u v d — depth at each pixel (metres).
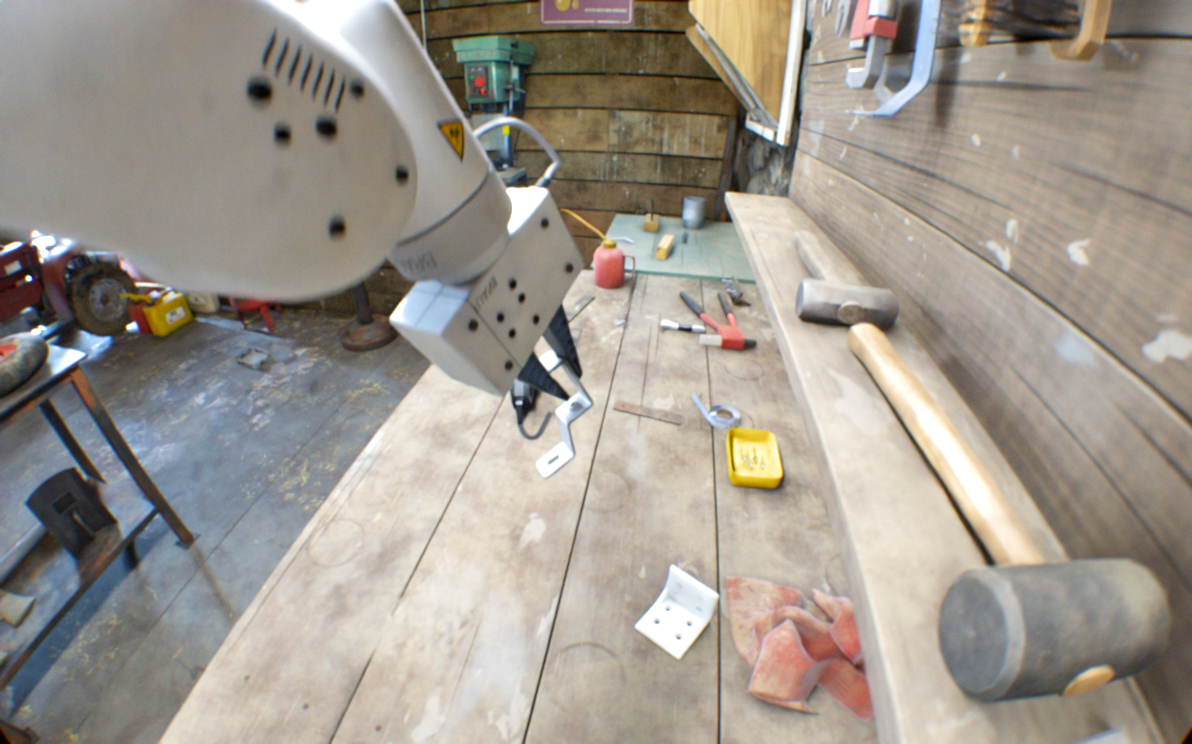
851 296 0.427
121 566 1.281
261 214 0.089
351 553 0.537
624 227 1.761
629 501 0.634
